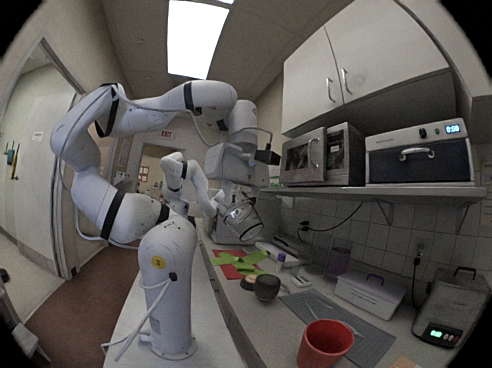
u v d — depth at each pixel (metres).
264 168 0.426
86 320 0.533
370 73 0.310
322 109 0.543
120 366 0.103
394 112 0.346
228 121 0.386
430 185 0.183
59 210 0.840
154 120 0.296
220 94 0.294
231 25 0.938
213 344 0.264
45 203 0.727
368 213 0.570
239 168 0.347
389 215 0.462
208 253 0.807
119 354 0.082
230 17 0.838
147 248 0.199
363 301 0.333
